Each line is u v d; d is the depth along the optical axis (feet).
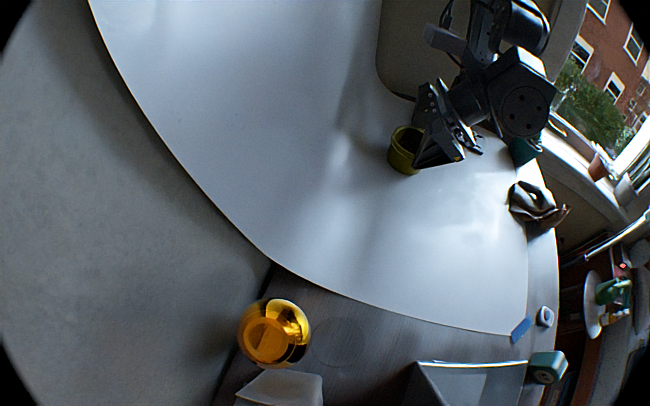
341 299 0.803
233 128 0.329
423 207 1.022
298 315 0.453
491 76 0.500
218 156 0.318
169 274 0.331
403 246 0.915
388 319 0.747
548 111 0.347
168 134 0.209
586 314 0.803
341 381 0.614
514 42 0.406
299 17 0.352
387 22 1.240
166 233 0.309
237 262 0.602
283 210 0.680
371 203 1.036
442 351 0.645
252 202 0.477
